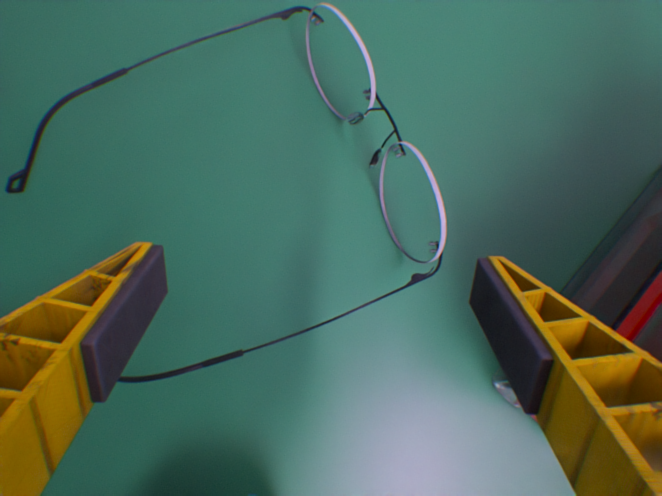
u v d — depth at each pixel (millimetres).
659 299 138
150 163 212
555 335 77
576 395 63
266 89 227
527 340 74
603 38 254
